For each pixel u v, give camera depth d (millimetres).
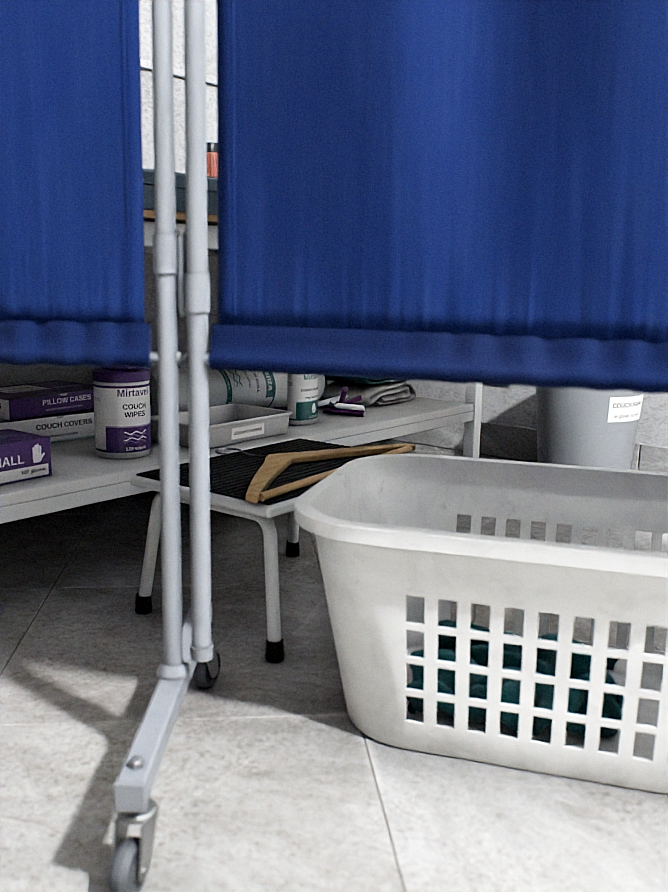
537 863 787
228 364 823
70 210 822
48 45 789
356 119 747
